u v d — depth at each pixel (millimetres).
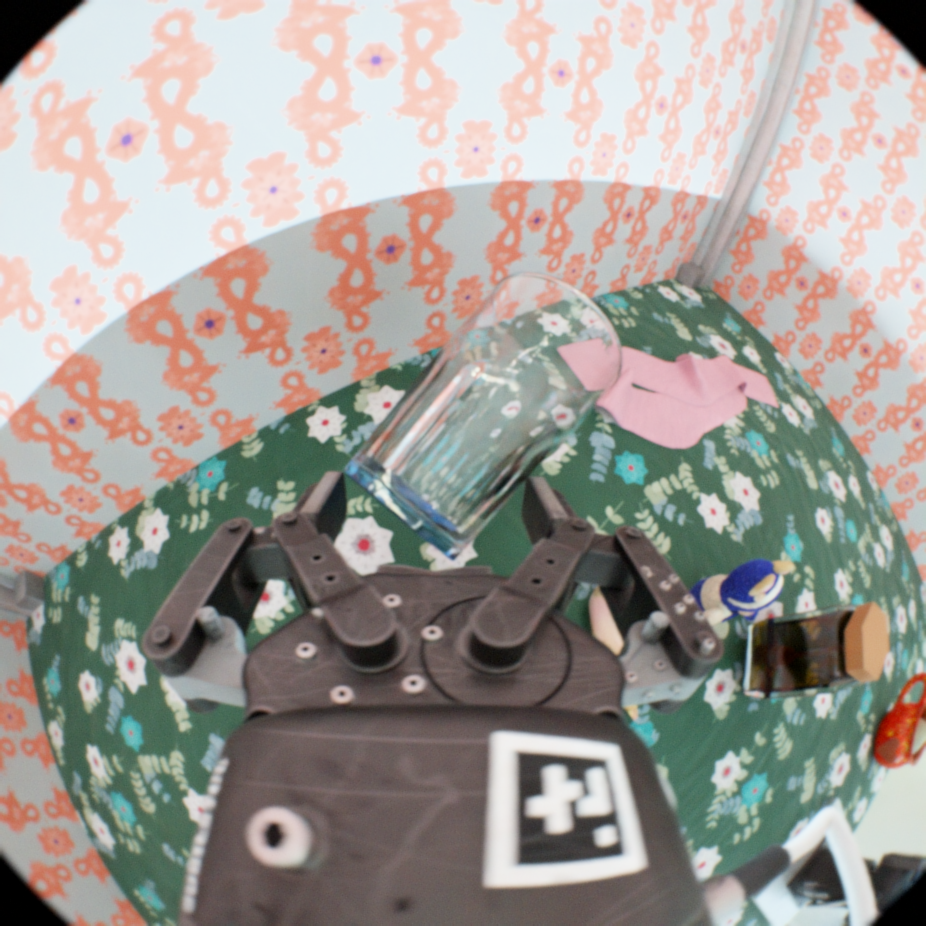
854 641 114
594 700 54
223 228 149
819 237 261
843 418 358
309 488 133
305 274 214
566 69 142
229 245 161
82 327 120
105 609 201
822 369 367
